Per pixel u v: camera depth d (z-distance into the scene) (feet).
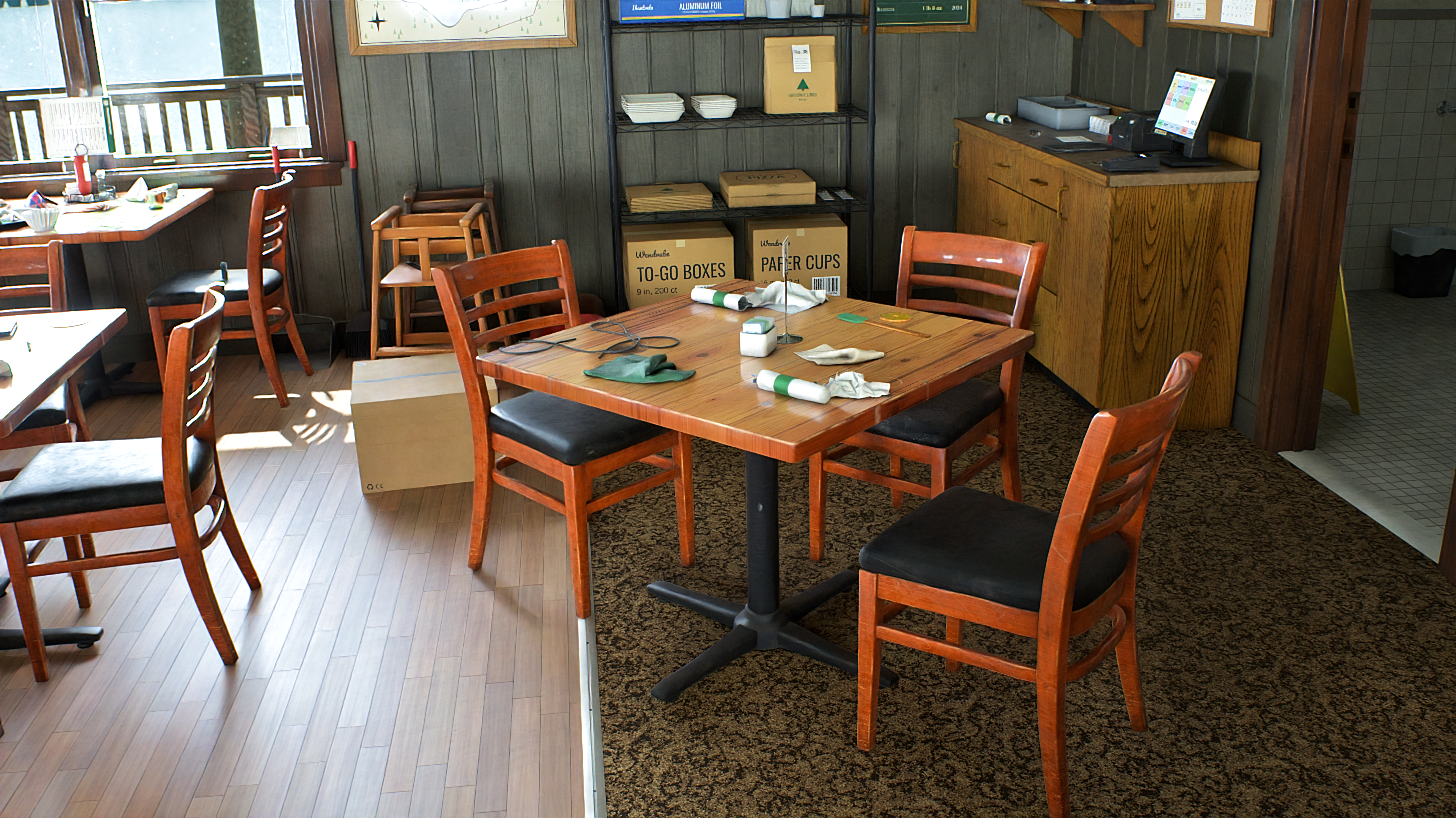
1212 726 8.805
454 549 11.874
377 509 12.803
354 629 10.456
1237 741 8.622
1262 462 13.378
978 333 9.433
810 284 17.484
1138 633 10.065
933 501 8.829
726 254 17.179
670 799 8.213
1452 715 8.804
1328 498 12.442
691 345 9.317
